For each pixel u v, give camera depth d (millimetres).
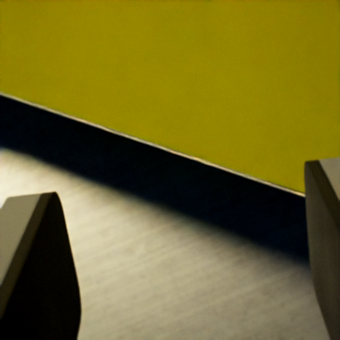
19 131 368
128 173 359
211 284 345
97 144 363
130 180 358
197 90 238
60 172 362
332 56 207
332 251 85
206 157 261
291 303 340
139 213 355
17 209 96
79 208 358
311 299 340
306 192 102
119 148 362
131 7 224
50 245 95
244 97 232
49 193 100
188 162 357
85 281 351
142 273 349
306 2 197
